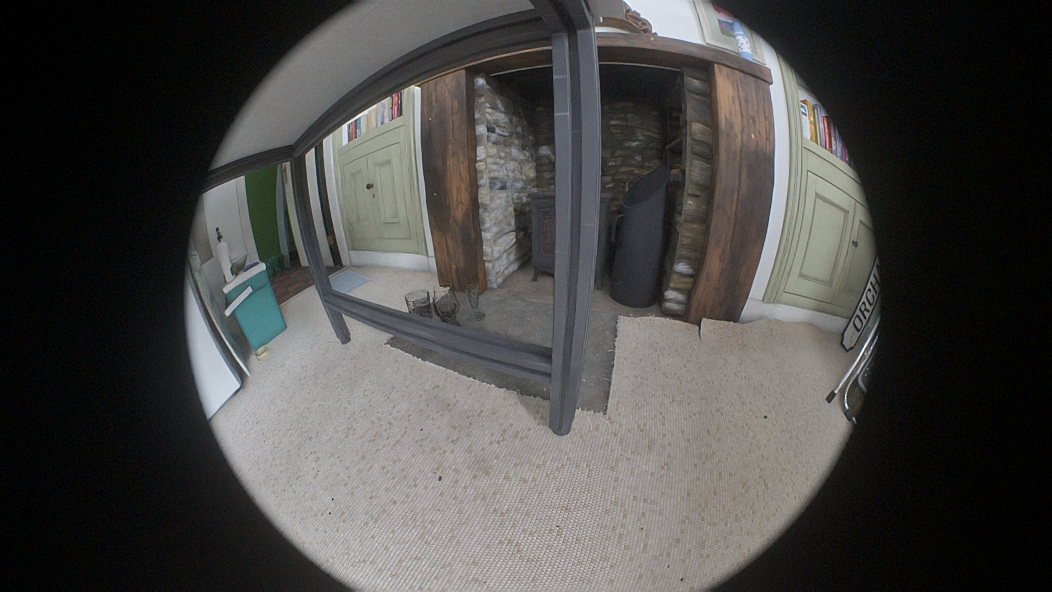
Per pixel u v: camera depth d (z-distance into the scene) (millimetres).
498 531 299
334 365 660
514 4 138
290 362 632
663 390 586
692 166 626
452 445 469
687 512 281
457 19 158
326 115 313
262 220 1473
